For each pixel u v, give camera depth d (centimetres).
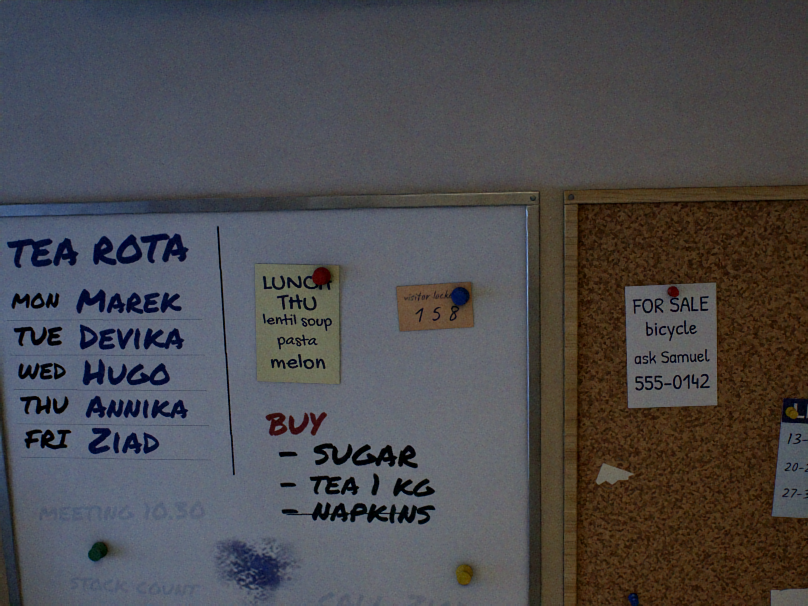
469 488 117.9
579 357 113.6
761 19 106.6
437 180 113.5
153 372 120.0
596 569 117.7
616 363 113.2
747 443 113.1
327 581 122.1
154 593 125.0
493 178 112.8
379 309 115.5
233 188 116.4
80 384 121.3
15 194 119.6
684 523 115.5
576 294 111.9
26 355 121.5
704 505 114.9
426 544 119.8
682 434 113.7
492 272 113.2
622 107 109.9
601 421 114.6
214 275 117.0
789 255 109.0
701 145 109.6
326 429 118.7
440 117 112.3
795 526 114.1
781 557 114.9
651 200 109.2
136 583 125.1
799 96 107.5
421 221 113.2
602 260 111.4
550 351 115.4
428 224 113.1
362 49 112.0
